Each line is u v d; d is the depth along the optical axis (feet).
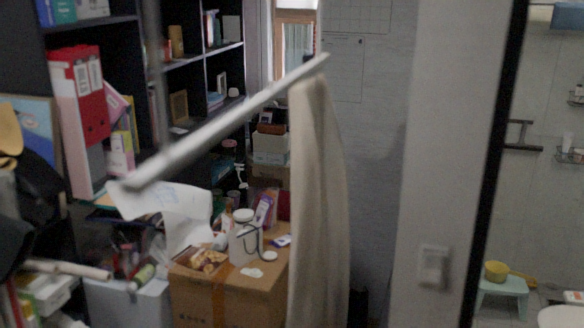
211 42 9.043
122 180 1.701
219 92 9.676
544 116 9.583
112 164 6.187
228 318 5.795
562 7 8.467
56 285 5.180
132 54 6.634
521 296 9.485
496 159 3.713
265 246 6.377
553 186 10.023
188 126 8.201
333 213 4.949
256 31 11.670
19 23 4.887
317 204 4.054
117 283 6.024
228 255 6.175
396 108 8.046
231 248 5.926
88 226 7.321
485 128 3.665
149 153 7.023
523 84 9.481
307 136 3.873
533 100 9.534
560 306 7.767
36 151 5.251
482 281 9.777
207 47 9.008
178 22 8.186
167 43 7.421
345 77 8.098
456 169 3.843
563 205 10.105
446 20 3.471
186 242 6.402
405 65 7.752
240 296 5.626
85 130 5.418
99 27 6.629
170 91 8.717
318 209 4.069
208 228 6.597
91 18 5.830
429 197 3.994
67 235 5.686
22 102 5.142
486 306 10.090
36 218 4.992
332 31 7.884
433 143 3.820
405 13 7.471
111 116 5.927
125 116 6.504
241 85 10.213
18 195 5.048
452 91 3.636
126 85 6.844
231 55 10.032
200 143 2.110
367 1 7.562
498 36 3.413
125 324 6.120
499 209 10.524
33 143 5.236
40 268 5.106
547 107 9.509
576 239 10.285
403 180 4.005
